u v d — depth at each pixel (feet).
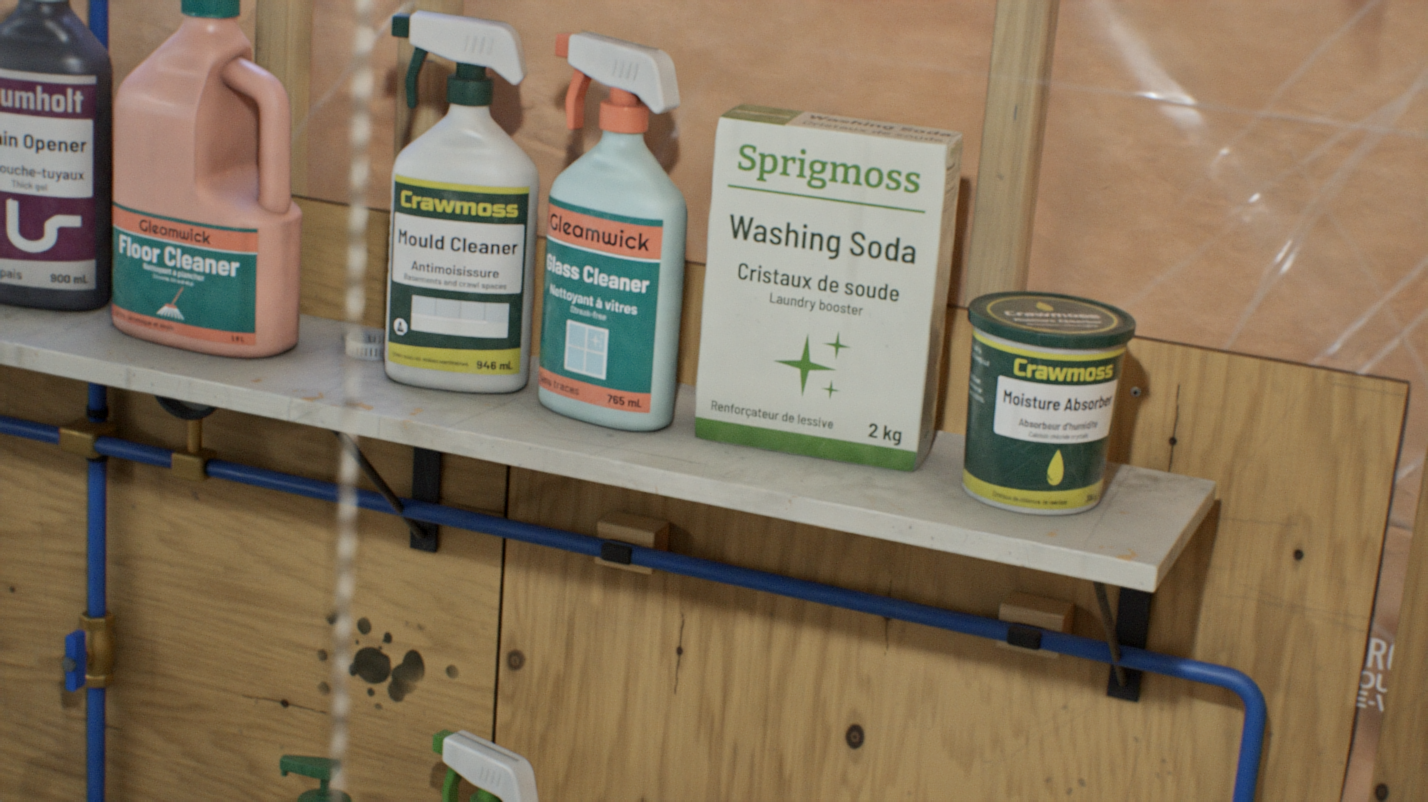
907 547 6.775
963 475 6.057
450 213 6.338
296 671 7.561
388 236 7.082
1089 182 6.402
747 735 7.087
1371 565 6.351
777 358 6.158
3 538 7.815
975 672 6.798
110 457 7.599
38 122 6.732
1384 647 6.413
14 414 7.681
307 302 7.226
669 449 6.186
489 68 6.907
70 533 7.721
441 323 6.423
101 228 6.859
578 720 7.265
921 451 6.178
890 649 6.868
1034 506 5.922
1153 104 6.300
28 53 6.692
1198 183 6.340
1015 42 6.369
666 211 6.120
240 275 6.537
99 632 7.666
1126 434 6.485
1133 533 5.864
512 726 7.347
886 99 6.526
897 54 6.502
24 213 6.810
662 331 6.207
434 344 6.442
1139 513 5.996
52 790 7.999
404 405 6.357
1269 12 6.130
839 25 6.514
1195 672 6.410
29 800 8.042
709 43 6.647
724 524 6.946
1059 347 5.778
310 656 7.530
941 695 6.850
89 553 7.613
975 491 5.993
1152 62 6.284
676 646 7.094
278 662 7.576
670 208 6.124
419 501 7.100
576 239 6.211
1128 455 6.498
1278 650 6.490
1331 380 6.268
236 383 6.425
